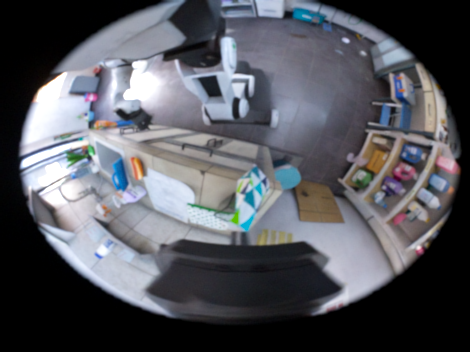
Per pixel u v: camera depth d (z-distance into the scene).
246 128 1.071
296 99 0.877
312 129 0.965
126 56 0.057
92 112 1.284
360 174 0.835
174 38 0.056
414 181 0.292
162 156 0.357
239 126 1.074
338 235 0.502
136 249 0.224
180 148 0.506
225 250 0.052
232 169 0.399
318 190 1.040
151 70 0.873
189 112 1.084
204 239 0.422
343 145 0.957
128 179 0.439
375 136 0.719
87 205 0.270
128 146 0.359
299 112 0.924
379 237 0.311
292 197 0.992
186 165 0.340
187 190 0.371
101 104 1.208
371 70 0.426
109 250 0.110
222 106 0.425
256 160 0.557
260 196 0.207
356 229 0.537
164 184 0.384
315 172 1.131
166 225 0.437
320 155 1.050
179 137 0.690
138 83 0.974
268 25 0.389
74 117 0.882
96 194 0.345
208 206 0.391
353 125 0.847
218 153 0.536
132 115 0.345
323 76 0.699
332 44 0.392
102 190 0.440
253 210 0.161
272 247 0.056
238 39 0.601
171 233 0.399
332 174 1.104
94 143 0.418
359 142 0.899
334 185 1.152
